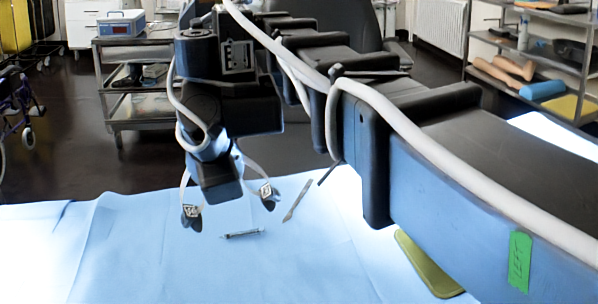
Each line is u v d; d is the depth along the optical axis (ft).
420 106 0.453
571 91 8.592
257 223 1.779
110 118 5.192
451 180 0.332
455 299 1.408
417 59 13.721
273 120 0.938
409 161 0.387
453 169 0.300
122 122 5.188
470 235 0.309
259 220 1.808
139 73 6.119
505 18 11.037
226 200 1.001
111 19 5.066
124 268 1.173
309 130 4.414
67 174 4.003
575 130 3.118
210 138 0.836
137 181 4.541
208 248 1.488
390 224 0.446
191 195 1.866
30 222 1.186
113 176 4.437
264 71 5.957
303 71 0.569
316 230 1.811
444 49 13.550
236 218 1.779
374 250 1.709
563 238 0.219
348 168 2.491
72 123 5.488
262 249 1.584
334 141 0.550
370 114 0.415
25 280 0.833
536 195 0.298
